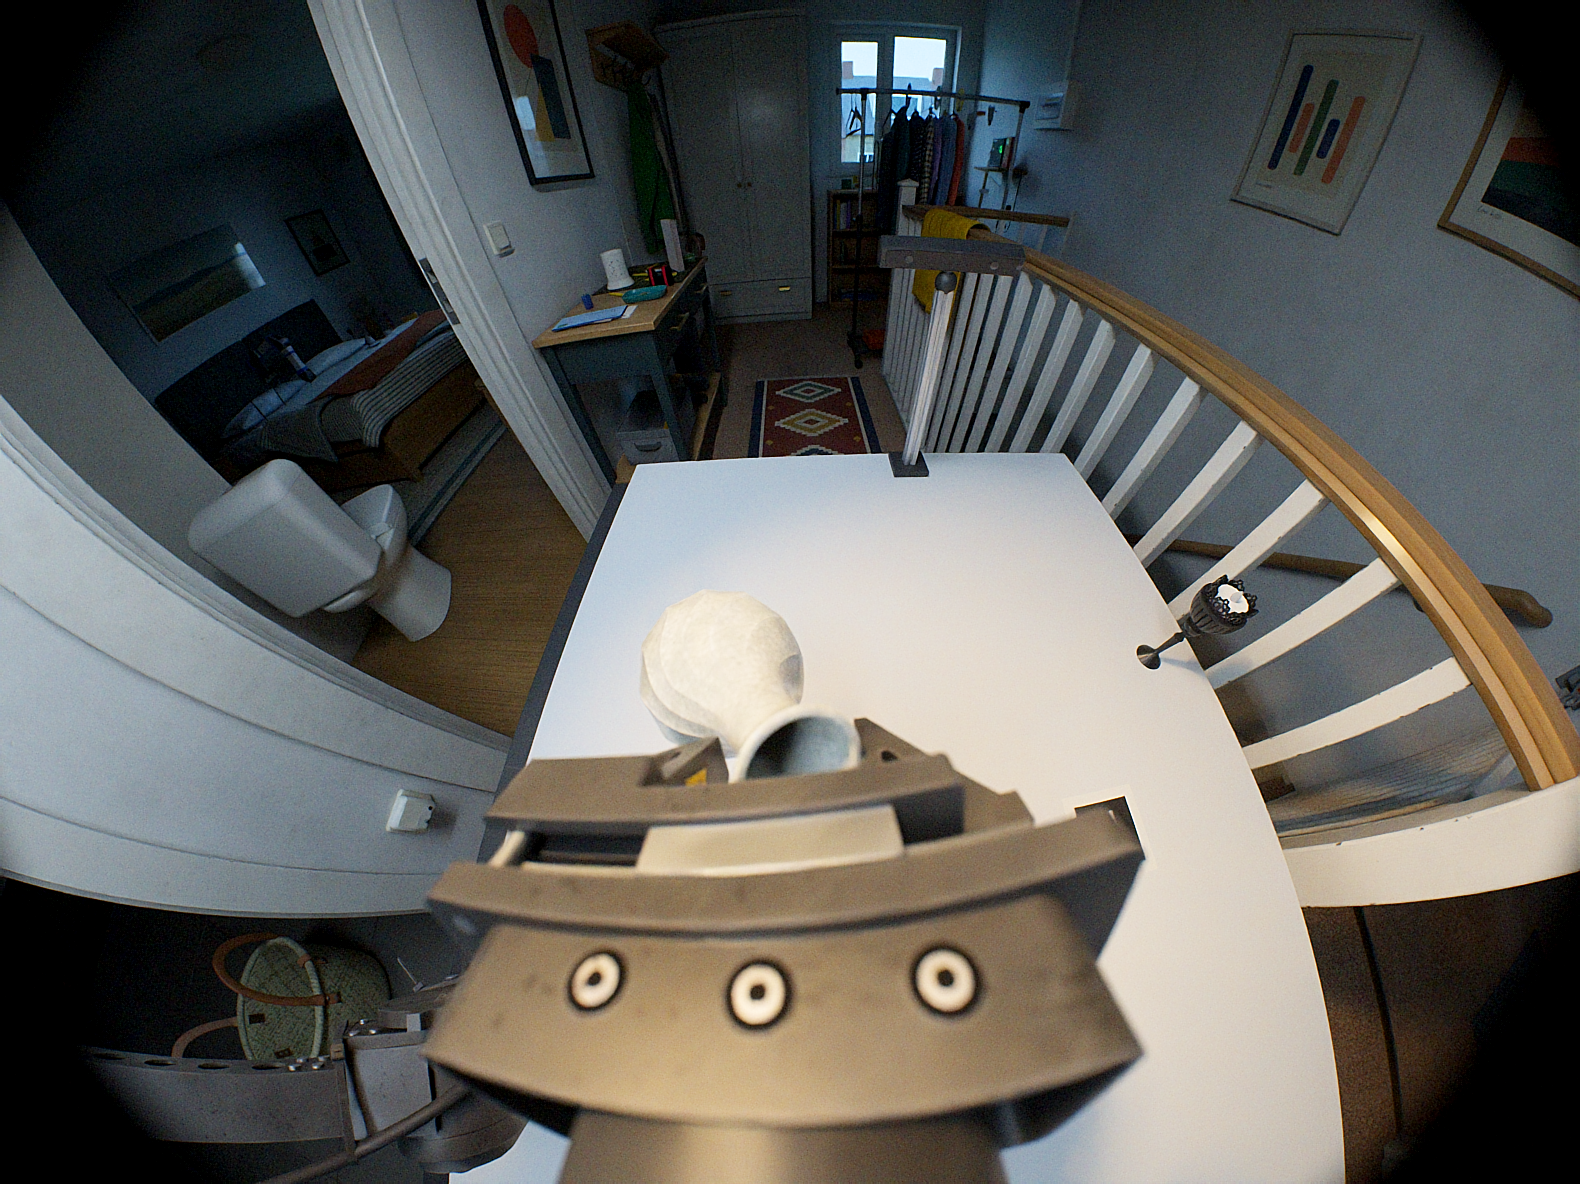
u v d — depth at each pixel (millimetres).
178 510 605
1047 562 486
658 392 1128
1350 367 560
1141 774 307
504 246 812
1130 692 362
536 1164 131
